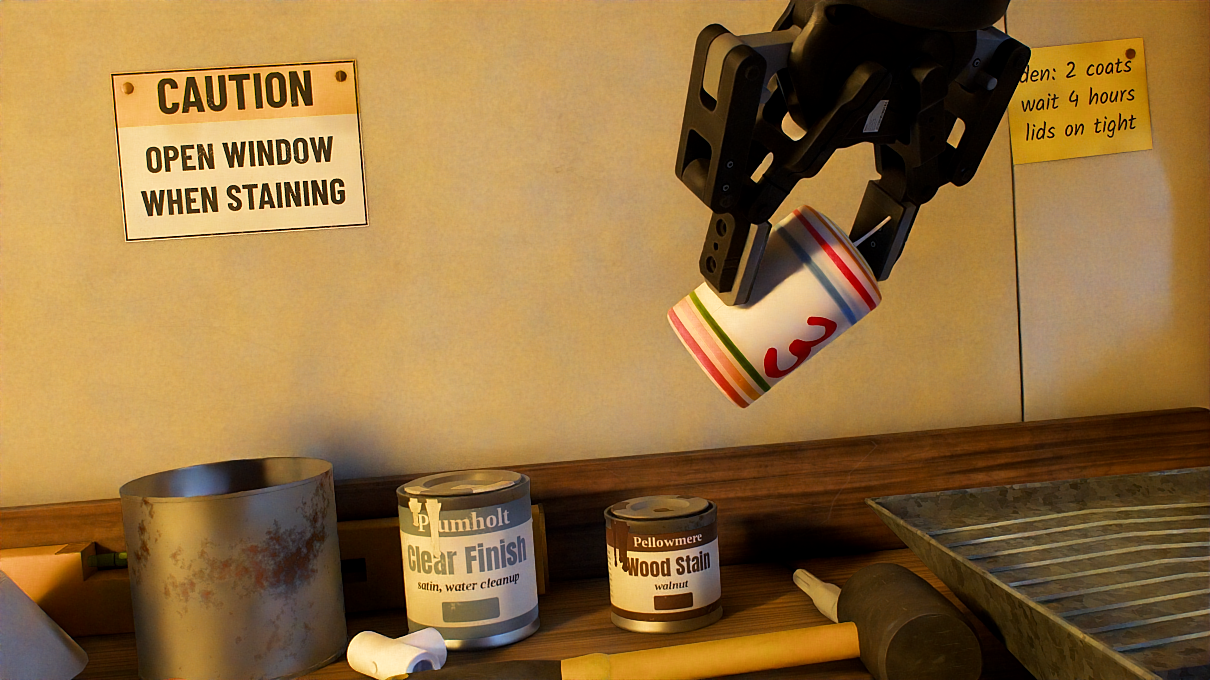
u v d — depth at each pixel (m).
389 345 0.879
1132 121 0.927
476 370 0.887
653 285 0.897
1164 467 0.926
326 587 0.730
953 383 0.927
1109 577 0.676
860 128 0.409
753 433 0.913
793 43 0.378
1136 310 0.939
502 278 0.885
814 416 0.917
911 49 0.397
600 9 0.879
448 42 0.869
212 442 0.870
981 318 0.926
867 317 0.916
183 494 0.791
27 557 0.810
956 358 0.926
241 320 0.867
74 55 0.842
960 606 0.757
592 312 0.893
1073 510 0.784
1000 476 0.912
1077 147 0.924
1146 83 0.926
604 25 0.880
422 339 0.881
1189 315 0.944
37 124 0.843
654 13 0.884
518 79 0.876
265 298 0.867
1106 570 0.683
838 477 0.898
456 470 0.882
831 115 0.390
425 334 0.881
